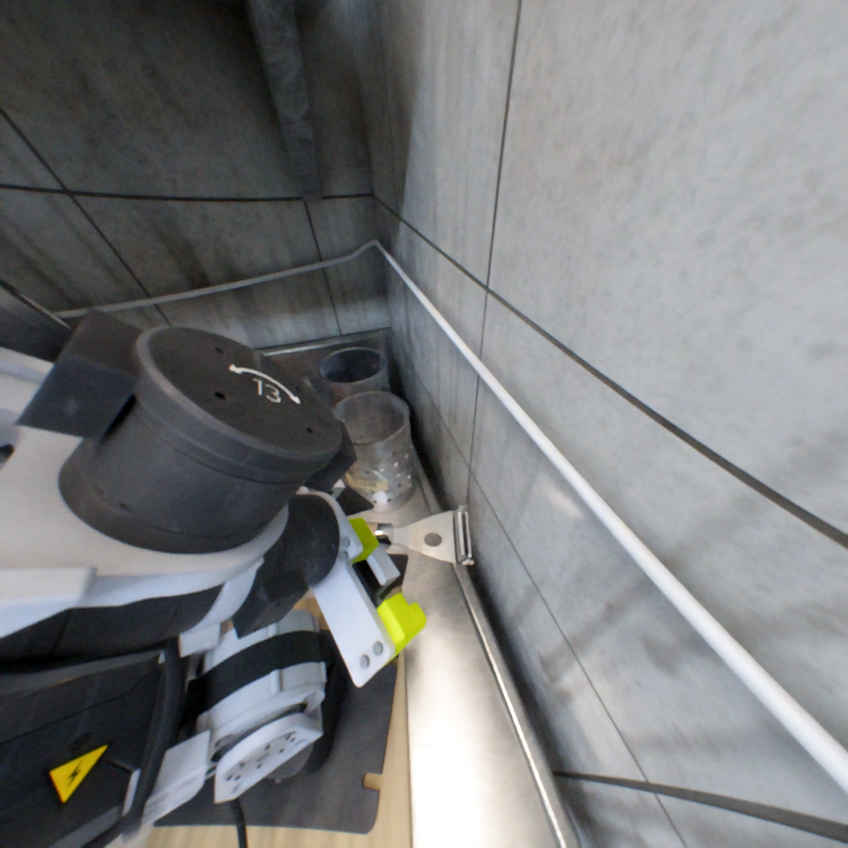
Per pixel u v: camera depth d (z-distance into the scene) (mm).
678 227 103
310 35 389
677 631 143
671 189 103
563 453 184
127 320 496
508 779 305
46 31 355
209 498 85
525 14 145
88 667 102
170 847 288
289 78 261
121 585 83
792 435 90
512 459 250
